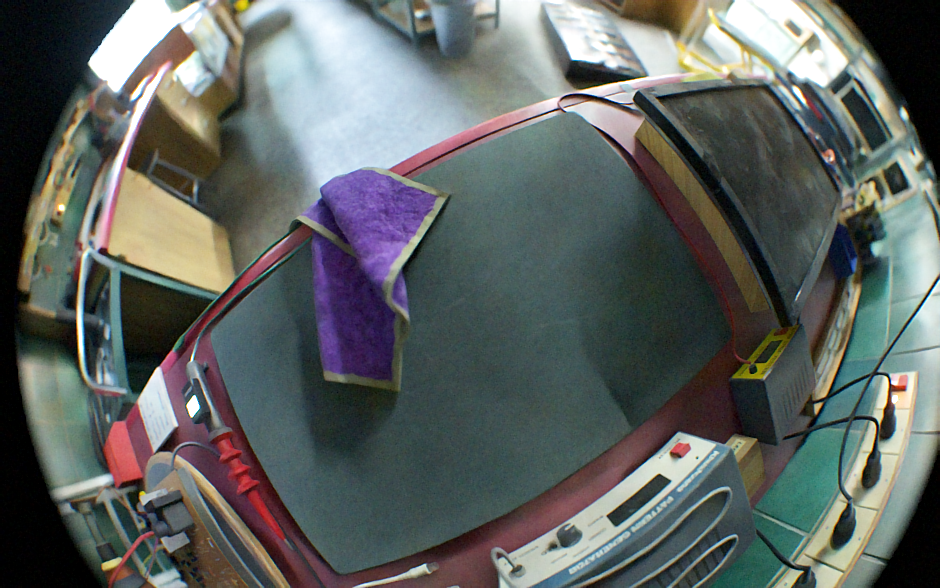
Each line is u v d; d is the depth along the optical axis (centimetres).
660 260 29.3
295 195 117.2
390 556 24.5
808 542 11.6
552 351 27.9
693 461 20.9
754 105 27.7
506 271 28.9
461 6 92.8
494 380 27.5
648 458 27.4
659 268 29.2
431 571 24.3
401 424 26.8
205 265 83.8
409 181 29.8
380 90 127.2
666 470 22.7
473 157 30.8
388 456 26.3
